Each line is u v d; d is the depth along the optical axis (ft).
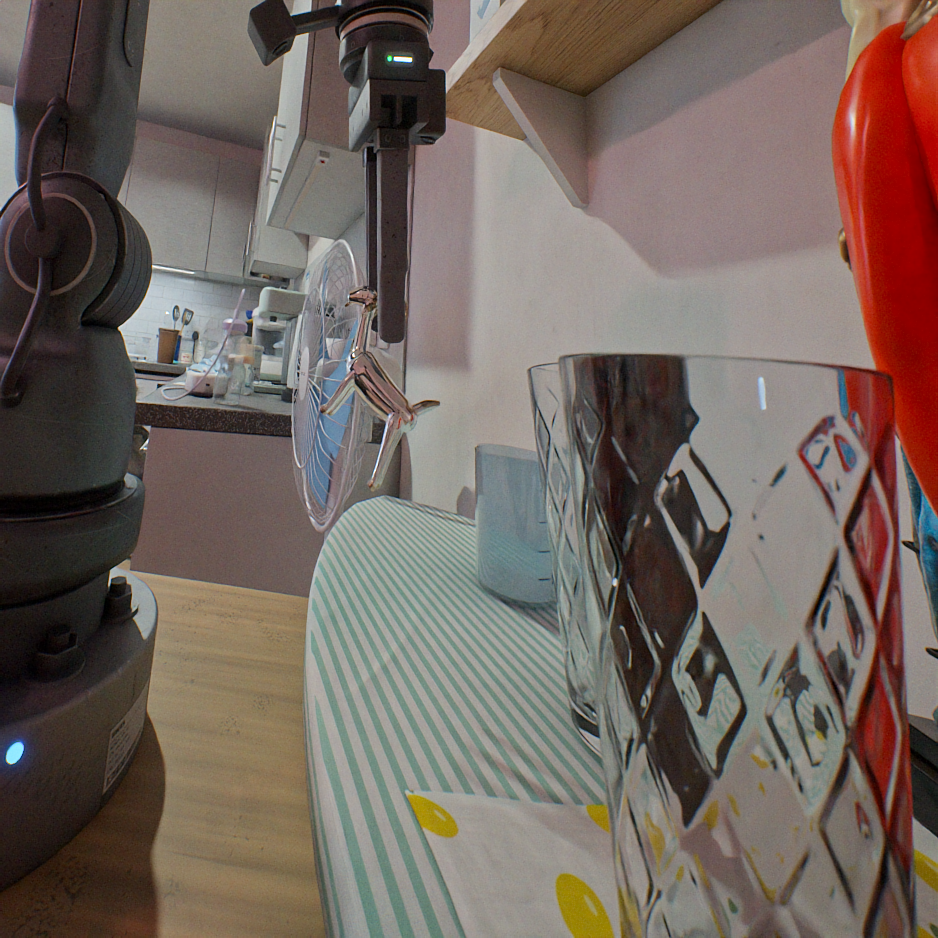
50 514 0.652
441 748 0.617
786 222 1.172
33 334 0.661
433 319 3.088
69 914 0.515
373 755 0.592
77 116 0.784
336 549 1.241
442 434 2.783
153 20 7.672
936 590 0.620
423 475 2.963
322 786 0.559
